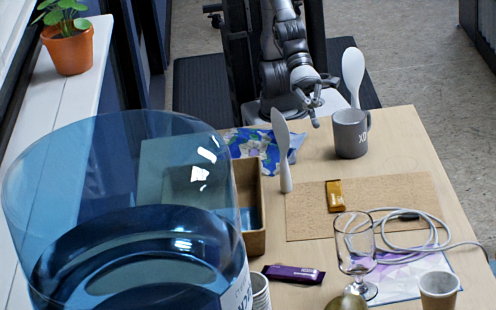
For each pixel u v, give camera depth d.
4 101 1.838
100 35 2.173
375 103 4.023
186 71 4.540
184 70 4.552
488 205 3.268
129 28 3.322
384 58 4.427
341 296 1.656
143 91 3.445
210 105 4.186
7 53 1.617
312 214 2.016
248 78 2.612
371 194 2.056
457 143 3.663
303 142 2.299
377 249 1.882
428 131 3.773
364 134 2.183
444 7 4.894
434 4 4.946
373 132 2.302
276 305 1.766
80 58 1.970
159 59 4.528
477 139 3.672
